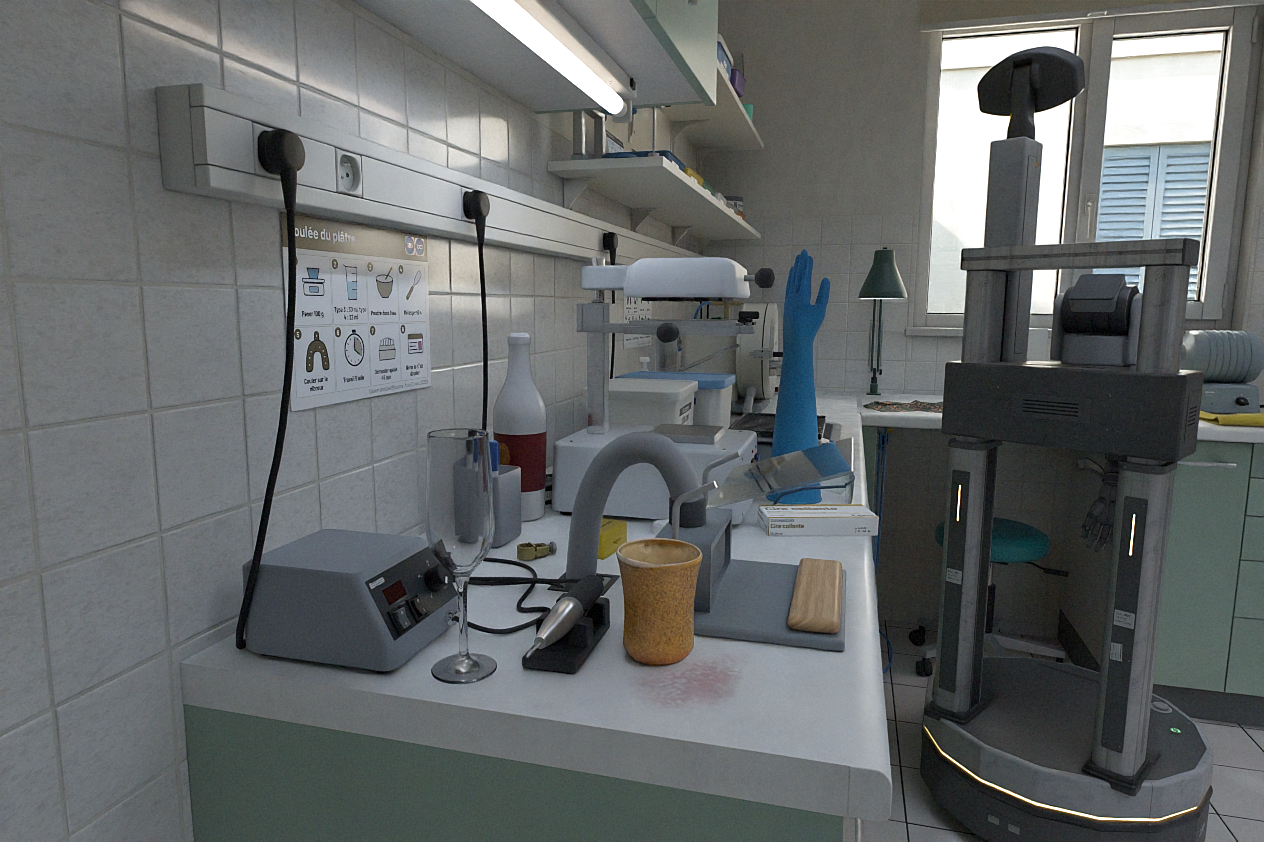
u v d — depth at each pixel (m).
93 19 0.616
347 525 0.961
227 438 0.768
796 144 2.986
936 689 1.916
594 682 0.689
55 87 0.590
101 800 0.652
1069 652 2.799
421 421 1.117
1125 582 1.593
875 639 0.787
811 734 0.607
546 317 1.559
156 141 0.676
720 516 0.916
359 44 0.943
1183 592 2.298
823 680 0.695
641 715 0.634
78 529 0.623
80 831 0.636
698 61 1.230
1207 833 1.867
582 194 1.732
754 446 1.310
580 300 1.749
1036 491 2.914
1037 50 1.780
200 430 0.736
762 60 2.979
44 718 0.602
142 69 0.660
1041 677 2.106
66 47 0.596
